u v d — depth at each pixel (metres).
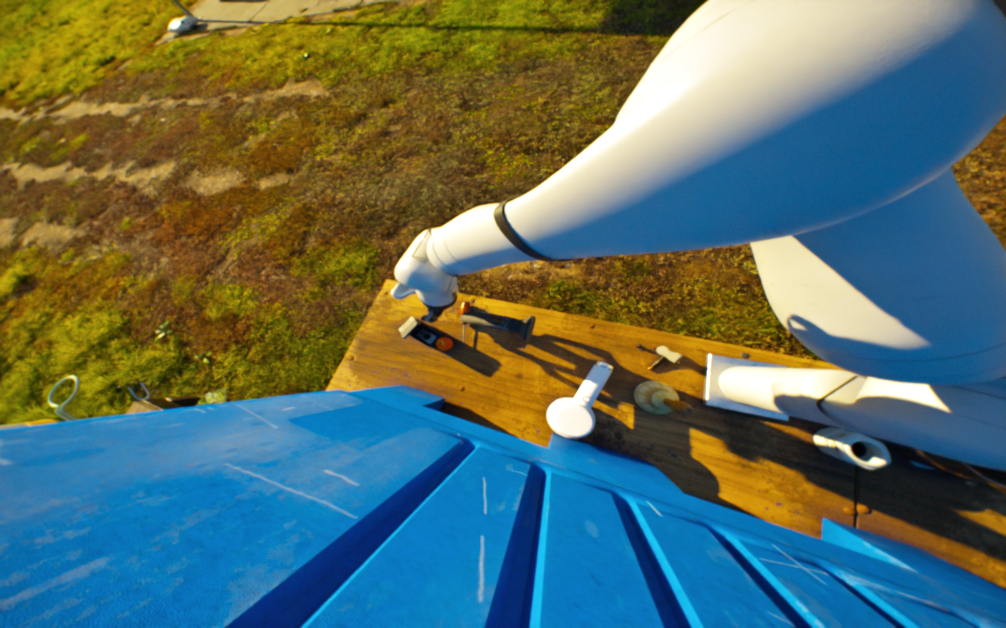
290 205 1.915
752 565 0.249
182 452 0.206
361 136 2.030
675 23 1.737
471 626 0.131
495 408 0.621
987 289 0.128
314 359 1.417
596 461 0.436
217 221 2.034
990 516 0.416
